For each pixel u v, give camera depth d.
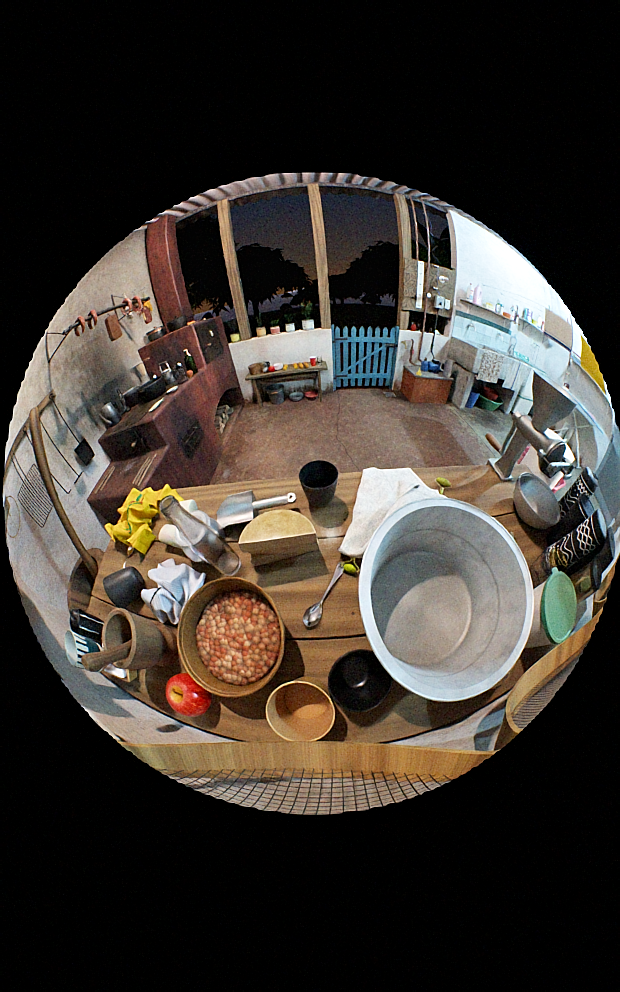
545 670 0.082
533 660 0.166
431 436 1.876
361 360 2.335
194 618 0.273
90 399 0.886
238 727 0.193
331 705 0.185
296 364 2.182
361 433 1.967
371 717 0.200
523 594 0.176
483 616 0.240
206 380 1.610
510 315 1.293
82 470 0.888
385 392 2.572
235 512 0.472
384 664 0.163
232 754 0.088
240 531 0.443
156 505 0.490
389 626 0.294
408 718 0.187
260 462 1.814
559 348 1.146
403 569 0.355
